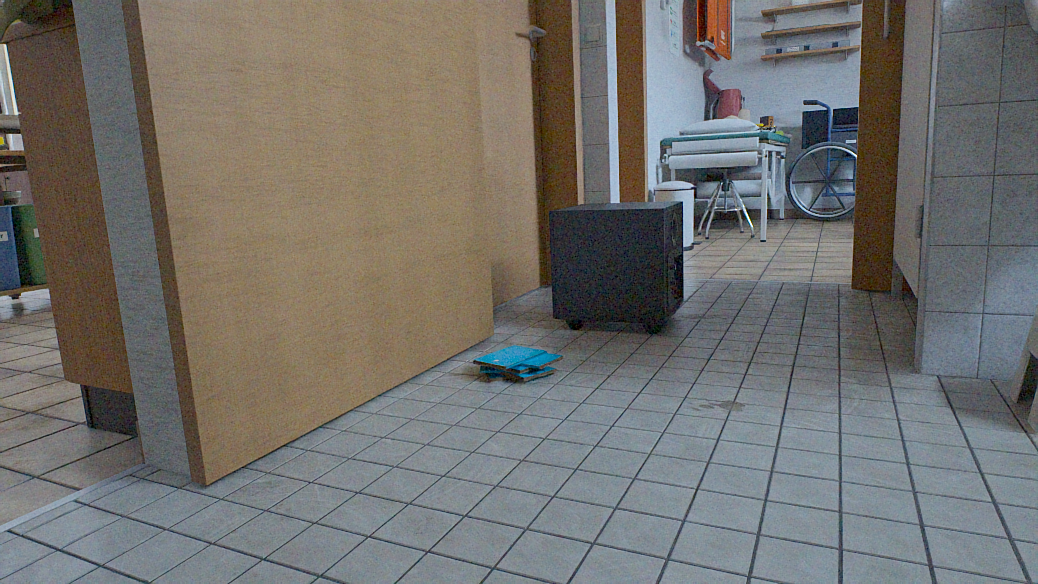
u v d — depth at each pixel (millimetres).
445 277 1769
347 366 1423
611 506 995
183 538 962
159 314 1126
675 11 4323
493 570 849
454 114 1780
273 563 891
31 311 2922
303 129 1280
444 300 1769
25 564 911
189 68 1049
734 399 1415
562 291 2046
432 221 1702
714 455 1148
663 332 1999
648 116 3807
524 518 973
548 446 1222
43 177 1338
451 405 1463
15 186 6676
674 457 1151
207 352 1100
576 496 1030
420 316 1668
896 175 2306
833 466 1082
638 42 3601
